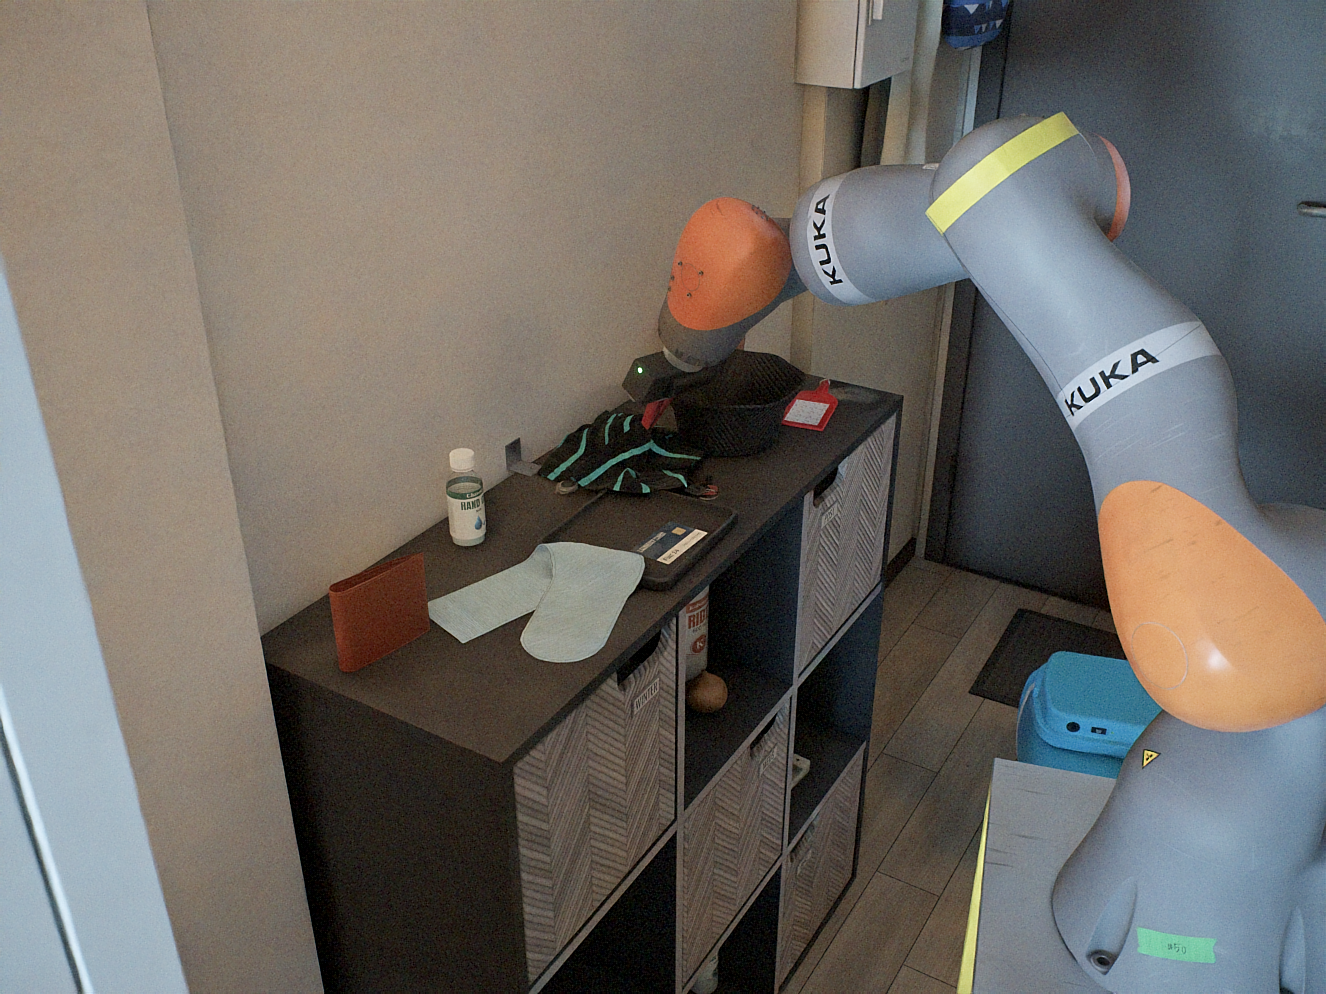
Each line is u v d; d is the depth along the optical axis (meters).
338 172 1.290
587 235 1.703
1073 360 1.079
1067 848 1.310
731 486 1.635
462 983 1.354
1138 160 2.692
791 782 2.059
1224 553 0.971
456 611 1.375
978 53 2.778
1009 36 2.726
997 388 3.071
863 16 2.006
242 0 1.138
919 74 2.366
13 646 0.447
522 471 1.667
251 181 1.198
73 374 0.994
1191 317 1.070
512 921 1.256
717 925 1.772
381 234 1.365
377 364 1.411
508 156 1.518
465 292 1.512
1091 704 2.316
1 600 0.438
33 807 0.472
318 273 1.300
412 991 1.416
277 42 1.183
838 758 2.137
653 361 1.539
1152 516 1.007
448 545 1.503
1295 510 1.023
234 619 1.209
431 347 1.483
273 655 1.307
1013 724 2.765
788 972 2.130
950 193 1.092
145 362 1.049
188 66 1.107
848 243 1.253
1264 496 2.842
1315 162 2.521
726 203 1.403
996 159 1.071
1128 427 1.046
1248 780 1.068
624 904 1.674
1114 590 1.035
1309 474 2.772
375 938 1.411
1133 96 2.646
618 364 1.855
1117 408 1.054
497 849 1.219
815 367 2.387
